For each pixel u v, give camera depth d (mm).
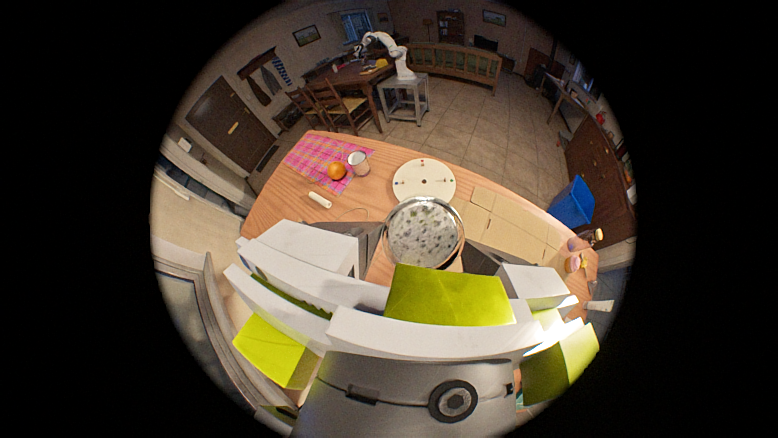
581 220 582
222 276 270
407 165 497
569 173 1025
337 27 1413
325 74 1424
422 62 1794
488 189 427
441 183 450
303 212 522
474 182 444
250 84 1109
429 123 1614
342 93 1854
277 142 2282
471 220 403
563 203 738
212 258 276
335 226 78
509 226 373
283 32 754
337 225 81
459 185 449
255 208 610
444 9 1181
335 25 1336
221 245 376
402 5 1363
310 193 517
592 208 521
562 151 1165
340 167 488
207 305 161
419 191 454
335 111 1329
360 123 1839
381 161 534
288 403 82
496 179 1223
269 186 638
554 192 1042
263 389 86
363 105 1958
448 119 1600
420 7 1332
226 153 1463
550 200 1031
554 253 305
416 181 468
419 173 477
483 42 1762
